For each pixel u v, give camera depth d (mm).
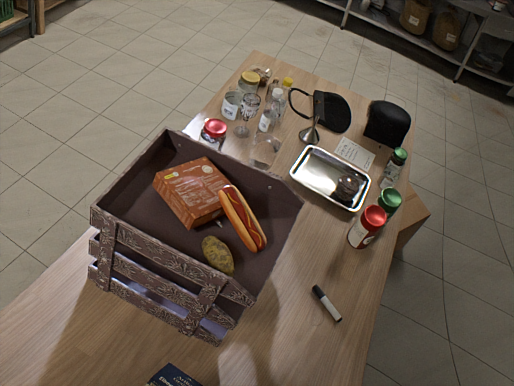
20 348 785
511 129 2567
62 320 854
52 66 3148
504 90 2843
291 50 3442
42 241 1972
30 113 2727
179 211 802
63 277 950
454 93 2982
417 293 1560
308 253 983
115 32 3562
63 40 3438
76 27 3608
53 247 1947
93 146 2513
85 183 2284
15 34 3496
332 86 1594
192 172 868
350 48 3522
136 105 2824
